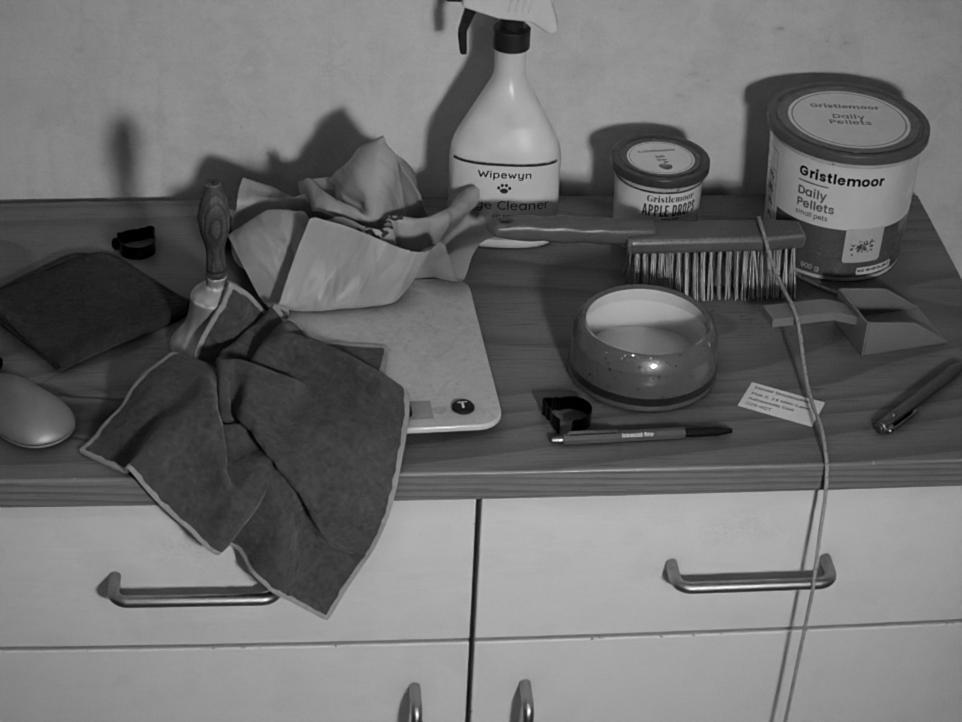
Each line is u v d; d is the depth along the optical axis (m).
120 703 1.699
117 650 1.665
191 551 1.611
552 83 1.893
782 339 1.747
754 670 1.738
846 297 1.744
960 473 1.618
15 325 1.696
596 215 1.912
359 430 1.581
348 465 1.568
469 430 1.599
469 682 1.747
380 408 1.600
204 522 1.562
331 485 1.559
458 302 1.743
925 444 1.627
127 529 1.594
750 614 1.701
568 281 1.812
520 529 1.626
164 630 1.656
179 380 1.602
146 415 1.580
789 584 1.637
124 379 1.660
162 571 1.621
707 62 1.893
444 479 1.576
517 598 1.668
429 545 1.628
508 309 1.770
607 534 1.637
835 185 1.771
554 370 1.695
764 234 1.772
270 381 1.598
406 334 1.699
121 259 1.803
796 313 1.705
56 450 1.577
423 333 1.701
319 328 1.702
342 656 1.688
